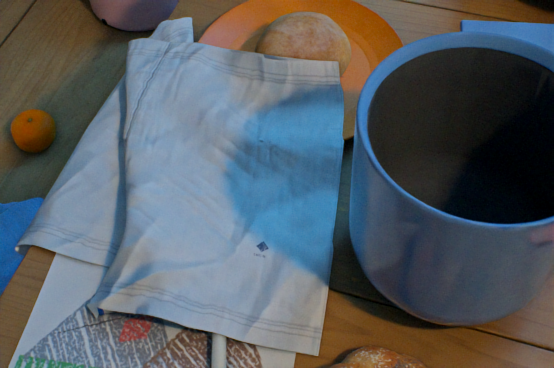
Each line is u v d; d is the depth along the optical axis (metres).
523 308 0.539
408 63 0.483
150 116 0.644
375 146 0.524
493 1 0.747
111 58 1.142
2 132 1.058
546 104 0.490
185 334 0.537
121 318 0.547
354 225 0.501
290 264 0.566
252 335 0.529
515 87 0.500
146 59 0.692
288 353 0.525
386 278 0.486
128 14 1.138
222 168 0.622
